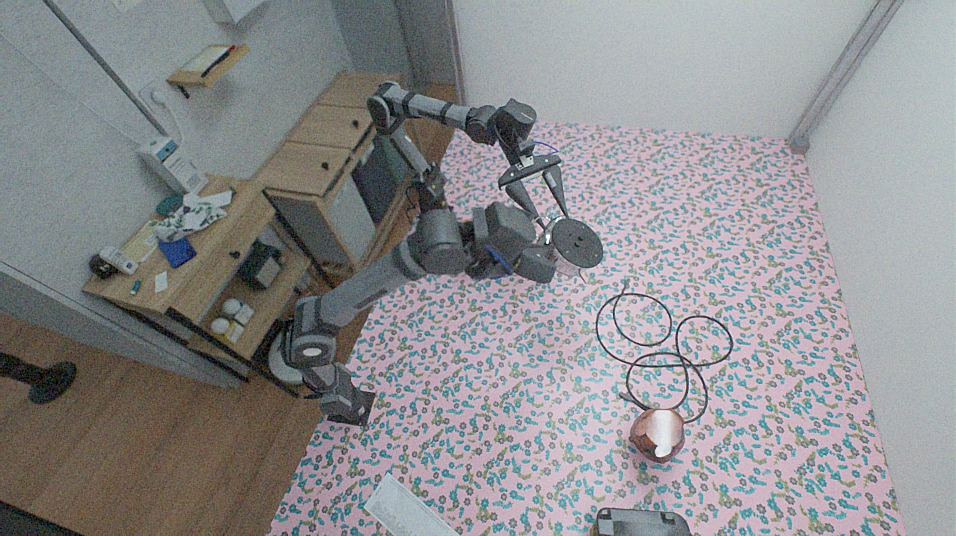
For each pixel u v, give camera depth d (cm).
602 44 124.6
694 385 90.5
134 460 178.7
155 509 165.9
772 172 124.4
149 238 132.4
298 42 188.9
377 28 301.4
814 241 108.5
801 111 124.3
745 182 123.4
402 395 97.0
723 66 120.2
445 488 84.3
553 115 149.5
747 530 74.5
